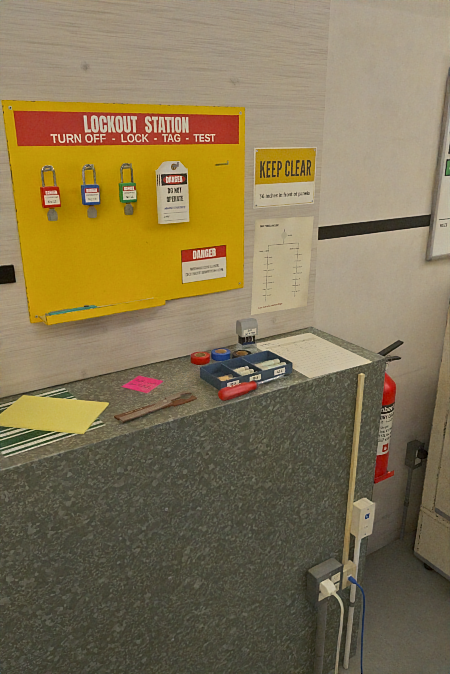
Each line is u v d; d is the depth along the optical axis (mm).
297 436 1441
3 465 1040
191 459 1270
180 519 1305
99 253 1322
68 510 1132
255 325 1559
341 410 1507
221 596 1462
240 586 1491
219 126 1395
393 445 2259
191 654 1464
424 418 2324
